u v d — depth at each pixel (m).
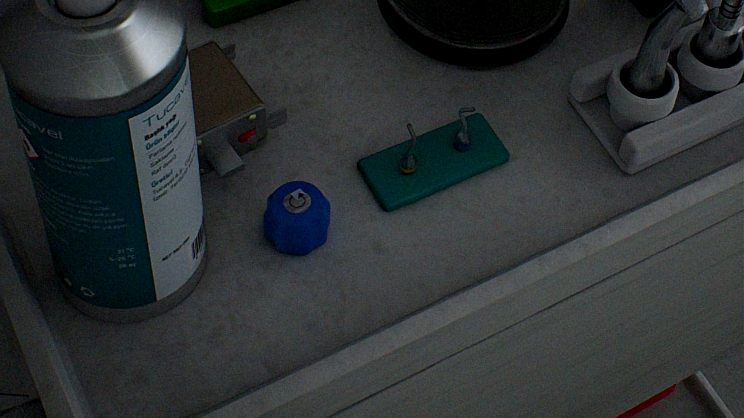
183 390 0.518
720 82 0.636
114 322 0.534
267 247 0.569
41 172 0.465
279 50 0.648
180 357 0.527
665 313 0.689
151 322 0.536
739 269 0.707
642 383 0.757
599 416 0.755
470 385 0.604
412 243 0.581
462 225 0.591
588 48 0.679
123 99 0.431
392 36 0.666
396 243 0.579
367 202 0.592
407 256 0.575
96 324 0.532
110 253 0.495
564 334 0.626
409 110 0.633
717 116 0.631
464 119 0.601
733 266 0.697
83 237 0.487
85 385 0.513
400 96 0.639
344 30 0.664
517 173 0.616
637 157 0.611
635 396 0.768
